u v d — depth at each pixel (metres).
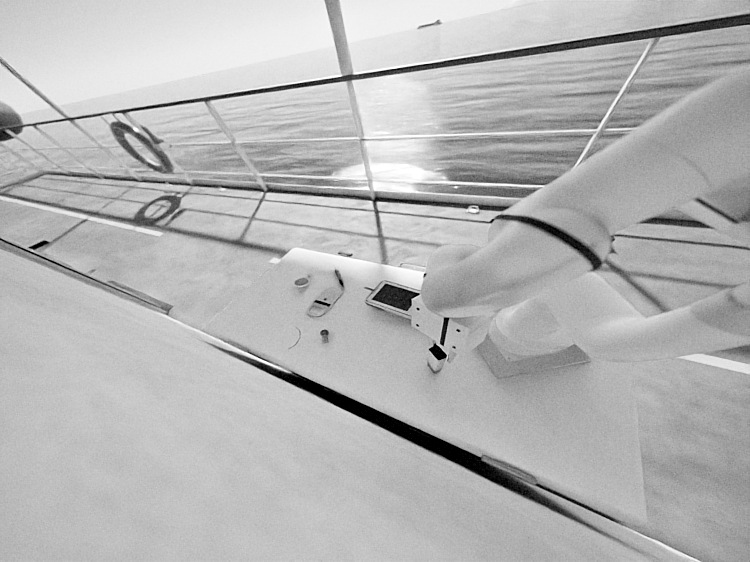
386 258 1.658
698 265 1.246
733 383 0.878
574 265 0.178
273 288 0.805
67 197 3.926
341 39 1.307
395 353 0.576
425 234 1.782
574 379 0.480
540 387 0.479
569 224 0.174
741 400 0.841
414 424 0.471
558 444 0.414
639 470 0.379
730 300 0.180
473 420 0.457
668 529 0.670
